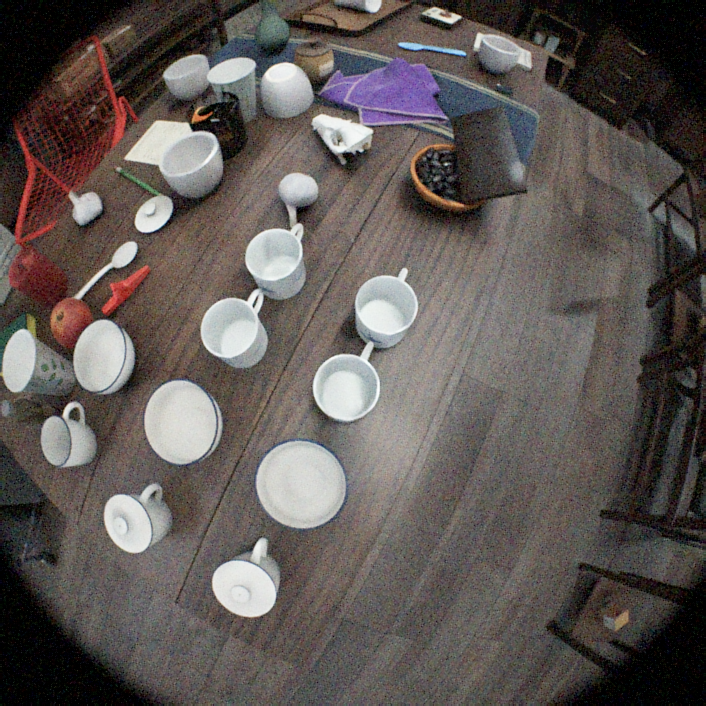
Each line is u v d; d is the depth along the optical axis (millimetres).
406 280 477
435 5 1708
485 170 447
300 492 397
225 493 398
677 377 1243
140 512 320
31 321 426
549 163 1501
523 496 1107
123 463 397
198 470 403
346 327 457
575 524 1078
